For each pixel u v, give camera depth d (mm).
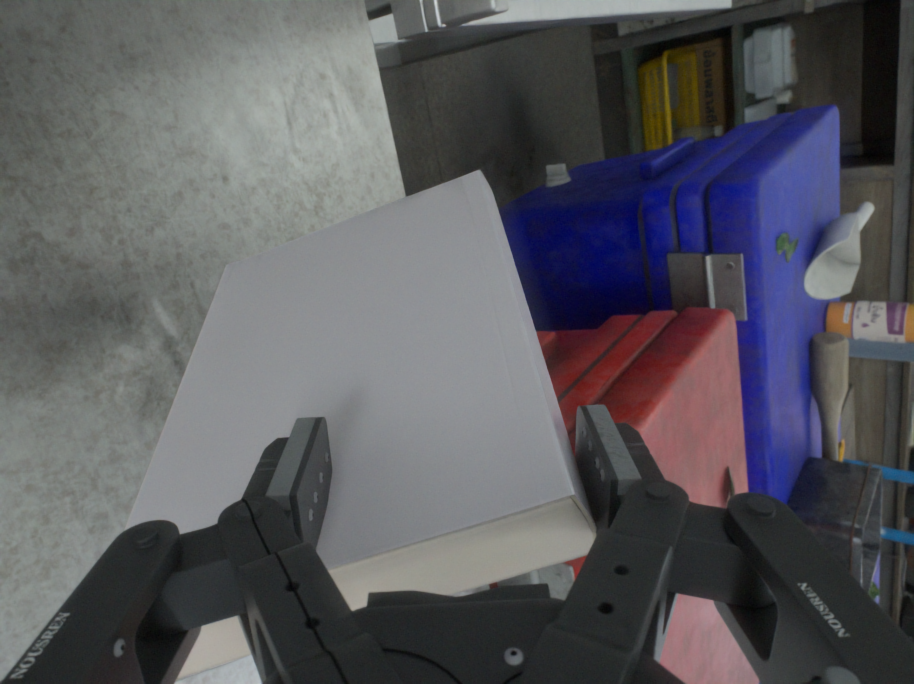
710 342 686
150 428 338
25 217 288
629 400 604
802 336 994
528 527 154
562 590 550
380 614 107
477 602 110
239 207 366
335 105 412
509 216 1065
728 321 723
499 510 152
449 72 1665
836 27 2173
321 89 403
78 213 304
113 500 326
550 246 1013
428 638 103
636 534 122
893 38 2094
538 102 1979
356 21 419
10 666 297
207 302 356
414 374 201
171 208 337
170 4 328
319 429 165
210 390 234
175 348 344
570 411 618
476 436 172
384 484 170
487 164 1813
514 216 1056
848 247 1043
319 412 202
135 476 334
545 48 1985
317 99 401
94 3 302
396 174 457
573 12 615
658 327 740
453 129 1694
